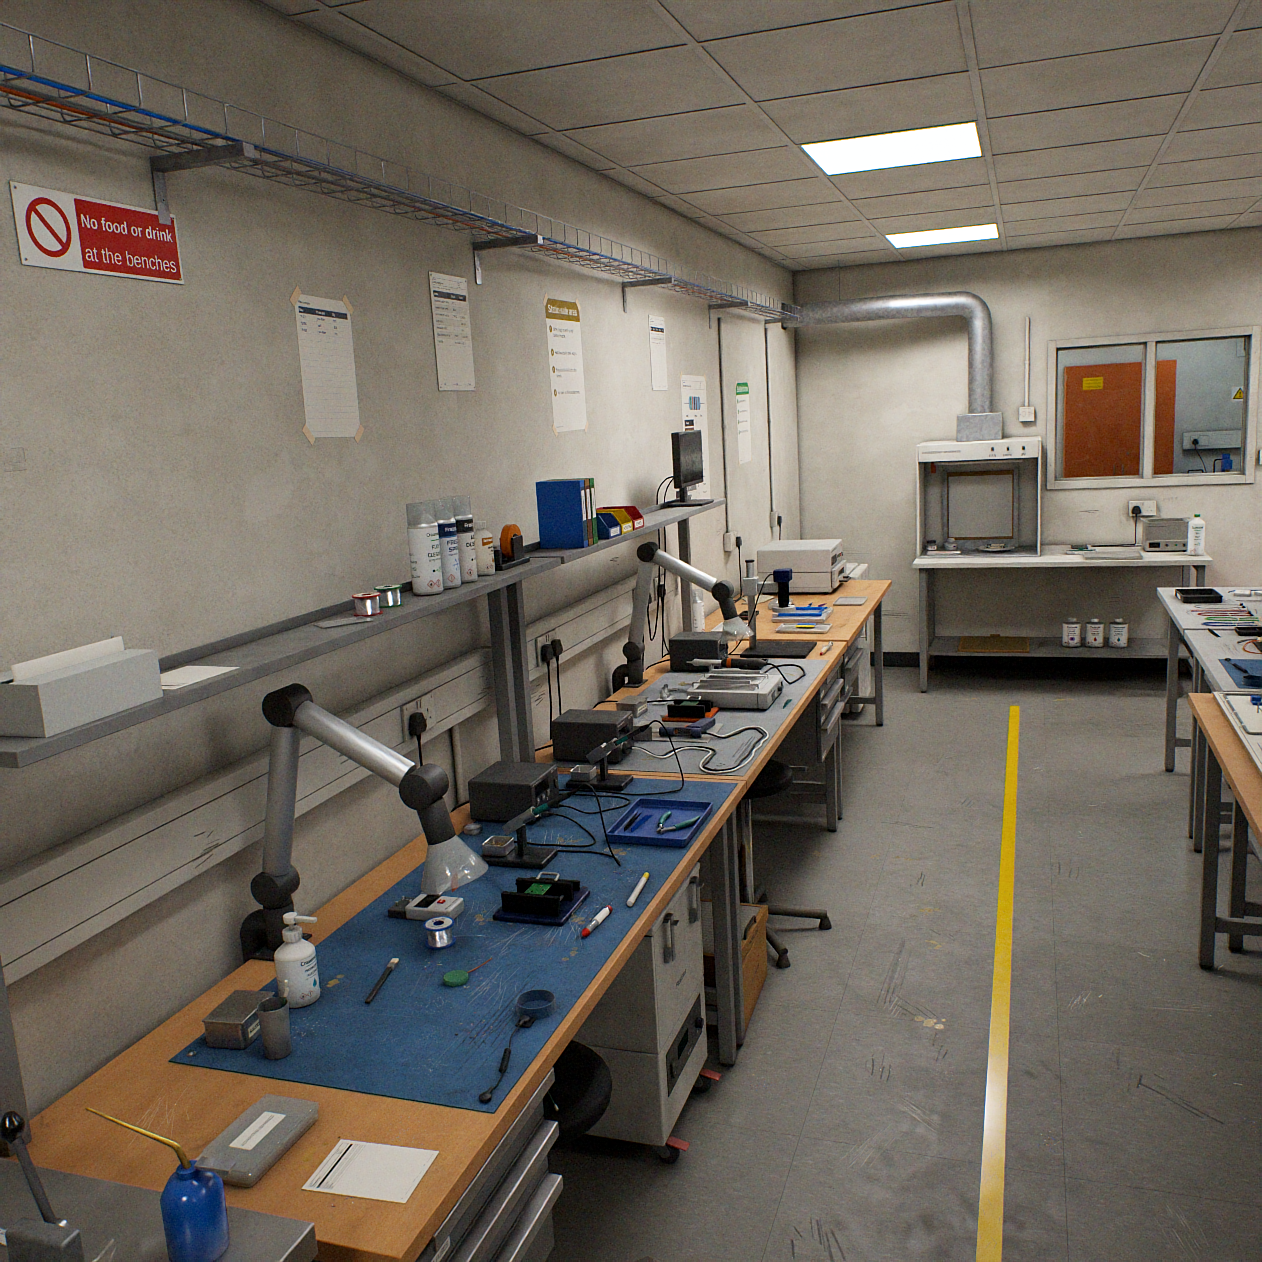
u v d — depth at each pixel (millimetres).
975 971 3576
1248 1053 3057
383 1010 1937
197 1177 1228
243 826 2172
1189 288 6696
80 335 1853
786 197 4744
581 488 3219
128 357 1952
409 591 2591
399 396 2792
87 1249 1256
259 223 2281
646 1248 2474
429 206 2686
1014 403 7126
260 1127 1589
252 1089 1730
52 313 1800
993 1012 3332
